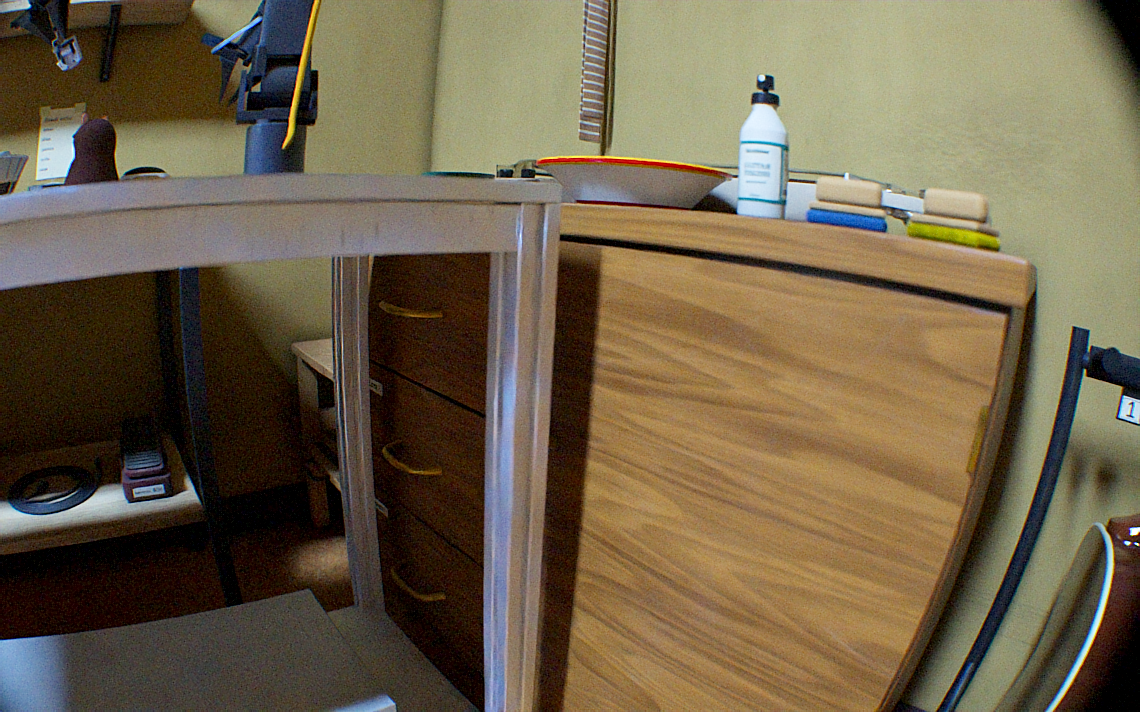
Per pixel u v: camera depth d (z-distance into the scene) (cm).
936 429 32.8
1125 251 43.1
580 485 59.0
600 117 100.2
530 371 51.0
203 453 82.3
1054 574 52.2
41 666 45.0
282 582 115.2
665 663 52.6
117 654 53.4
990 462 44.8
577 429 58.5
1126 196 41.6
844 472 38.3
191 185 30.4
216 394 123.8
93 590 94.6
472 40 131.5
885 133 67.8
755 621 44.7
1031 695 33.9
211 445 83.0
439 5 138.7
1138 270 41.8
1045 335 54.1
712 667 48.3
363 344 80.8
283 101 50.8
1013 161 54.2
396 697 70.2
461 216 43.2
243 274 123.3
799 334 40.3
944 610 65.8
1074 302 50.3
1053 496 53.4
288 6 47.4
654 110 96.7
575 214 54.5
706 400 47.0
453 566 80.1
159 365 113.2
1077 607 32.4
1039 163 51.3
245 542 128.0
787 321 40.9
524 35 118.0
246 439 130.7
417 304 78.3
